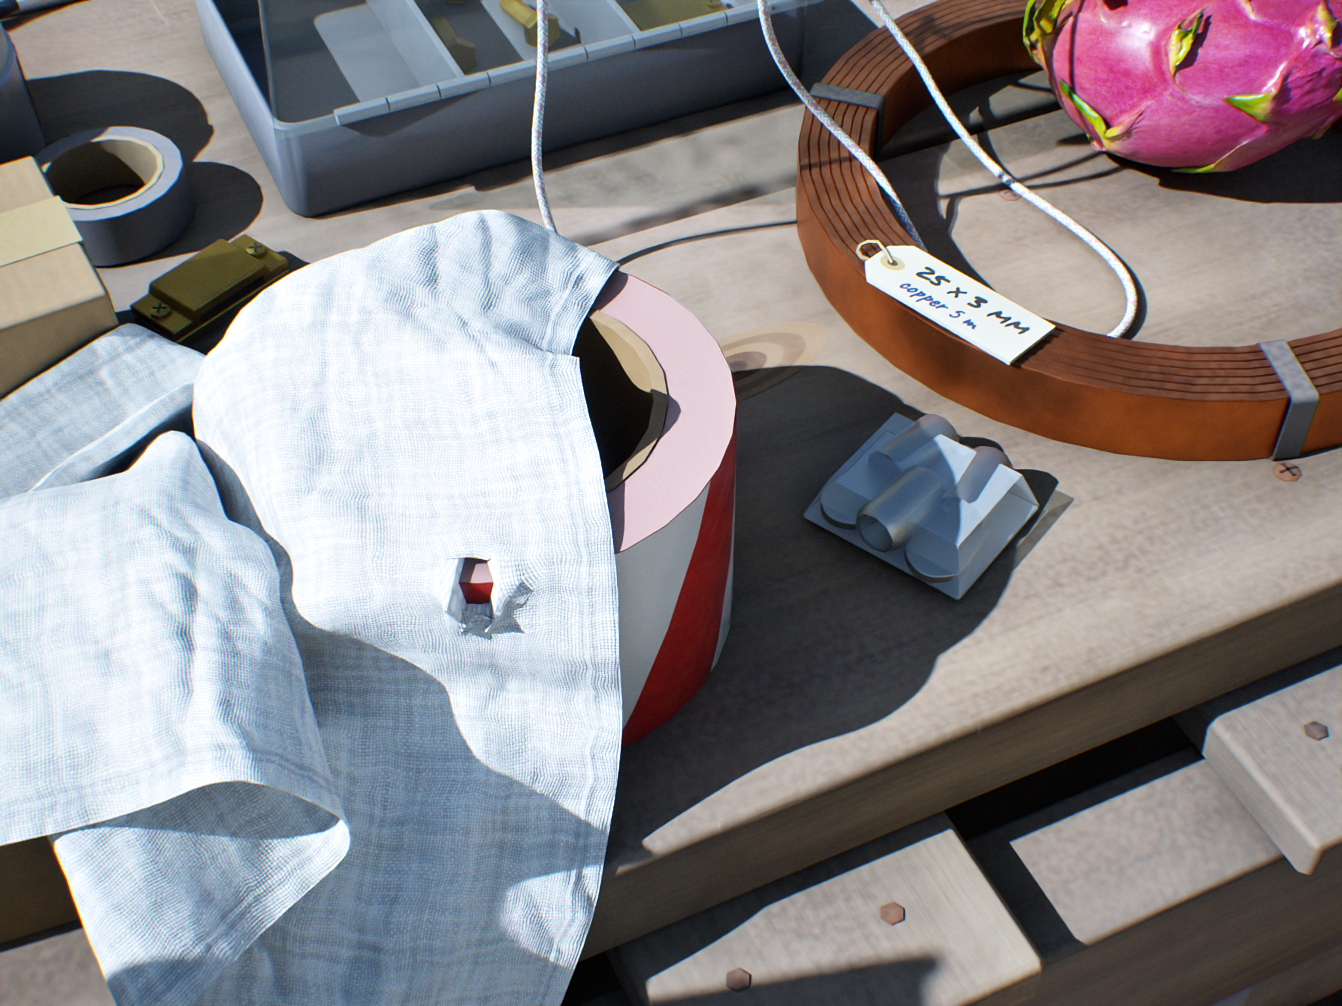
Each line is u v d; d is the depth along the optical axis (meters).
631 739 0.438
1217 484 0.501
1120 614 0.468
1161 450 0.506
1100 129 0.574
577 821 0.410
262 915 0.367
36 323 0.461
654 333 0.436
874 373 0.536
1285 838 0.475
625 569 0.390
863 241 0.541
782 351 0.543
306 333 0.413
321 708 0.401
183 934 0.354
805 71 0.653
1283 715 0.493
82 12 0.687
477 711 0.402
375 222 0.591
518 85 0.590
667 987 0.436
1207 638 0.466
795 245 0.580
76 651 0.366
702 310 0.557
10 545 0.389
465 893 0.399
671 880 0.429
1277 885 0.497
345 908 0.394
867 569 0.480
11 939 0.401
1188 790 0.497
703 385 0.422
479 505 0.391
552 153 0.618
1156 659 0.462
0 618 0.373
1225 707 0.495
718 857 0.431
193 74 0.656
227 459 0.425
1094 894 0.474
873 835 0.460
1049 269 0.570
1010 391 0.509
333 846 0.376
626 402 0.450
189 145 0.623
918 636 0.463
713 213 0.593
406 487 0.397
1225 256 0.574
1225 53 0.543
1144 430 0.501
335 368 0.407
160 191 0.570
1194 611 0.468
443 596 0.373
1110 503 0.496
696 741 0.440
